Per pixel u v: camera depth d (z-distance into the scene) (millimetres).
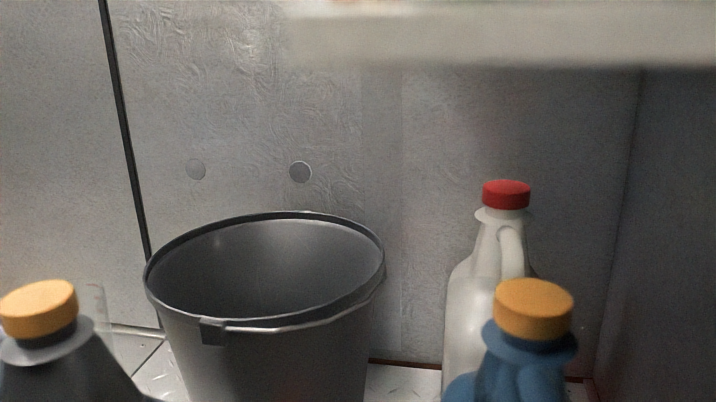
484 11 111
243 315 700
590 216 630
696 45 105
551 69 580
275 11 622
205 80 673
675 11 103
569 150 607
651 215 521
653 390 491
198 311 642
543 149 613
